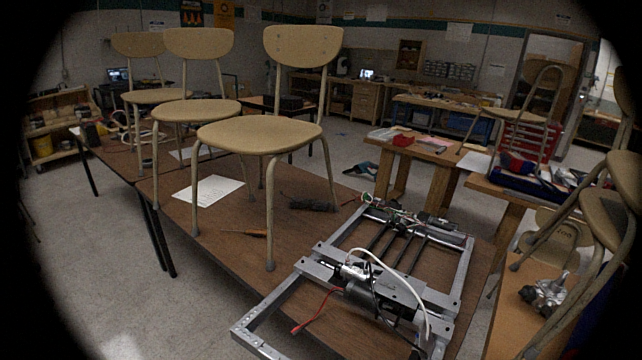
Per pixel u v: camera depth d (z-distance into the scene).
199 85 4.649
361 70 5.757
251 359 1.226
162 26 3.778
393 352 0.634
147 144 1.825
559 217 0.744
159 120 1.019
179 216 1.092
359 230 1.093
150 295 1.498
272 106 3.188
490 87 4.543
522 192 1.522
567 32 3.561
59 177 2.682
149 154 1.665
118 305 1.398
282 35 0.999
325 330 0.683
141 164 1.375
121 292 1.484
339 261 0.752
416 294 0.565
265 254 0.931
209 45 1.269
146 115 2.555
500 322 0.716
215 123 0.936
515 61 4.171
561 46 4.990
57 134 3.080
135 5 3.354
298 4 5.766
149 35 1.502
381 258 0.933
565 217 0.729
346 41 5.781
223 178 1.429
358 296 0.629
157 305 1.442
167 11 3.750
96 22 3.037
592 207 0.541
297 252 0.951
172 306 1.451
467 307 0.767
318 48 0.958
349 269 0.715
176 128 1.358
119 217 2.156
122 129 1.926
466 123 3.195
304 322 0.701
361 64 5.784
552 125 2.675
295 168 1.611
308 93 6.875
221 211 1.150
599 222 0.483
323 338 0.661
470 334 1.407
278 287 0.745
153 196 1.216
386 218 1.167
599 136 5.538
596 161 4.563
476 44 4.415
